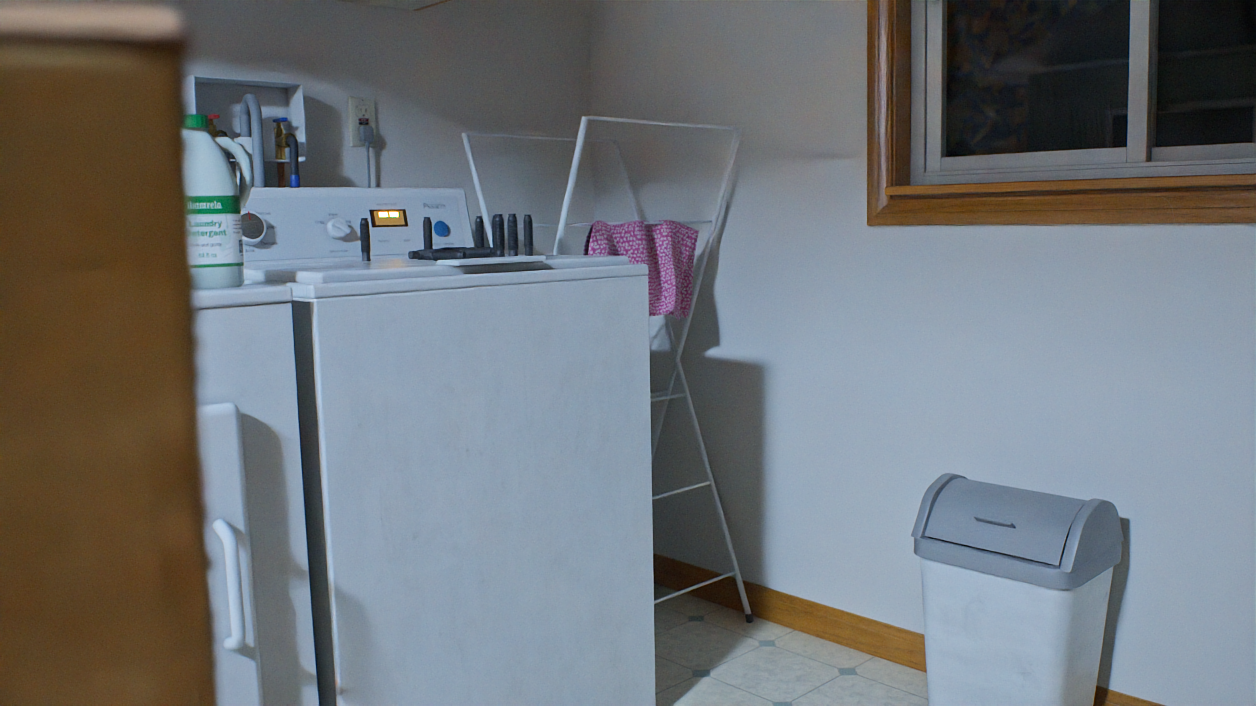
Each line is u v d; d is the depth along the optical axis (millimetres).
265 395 1442
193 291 379
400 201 2238
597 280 1866
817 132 2329
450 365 1663
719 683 2232
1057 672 1778
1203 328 1777
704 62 2550
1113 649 1952
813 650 2392
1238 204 1703
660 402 2791
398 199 2236
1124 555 1920
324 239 2103
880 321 2261
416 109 2487
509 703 1804
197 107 2124
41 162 336
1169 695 1881
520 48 2683
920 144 2208
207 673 445
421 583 1658
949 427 2165
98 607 410
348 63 2354
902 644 2292
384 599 1613
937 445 2190
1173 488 1842
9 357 357
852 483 2361
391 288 1578
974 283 2089
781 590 2549
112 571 406
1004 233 2030
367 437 1570
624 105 2771
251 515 1441
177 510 408
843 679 2235
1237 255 1724
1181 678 1862
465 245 2336
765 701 2142
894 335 2239
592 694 1941
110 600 411
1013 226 2015
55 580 397
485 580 1746
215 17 2136
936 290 2153
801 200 2382
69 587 401
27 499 380
